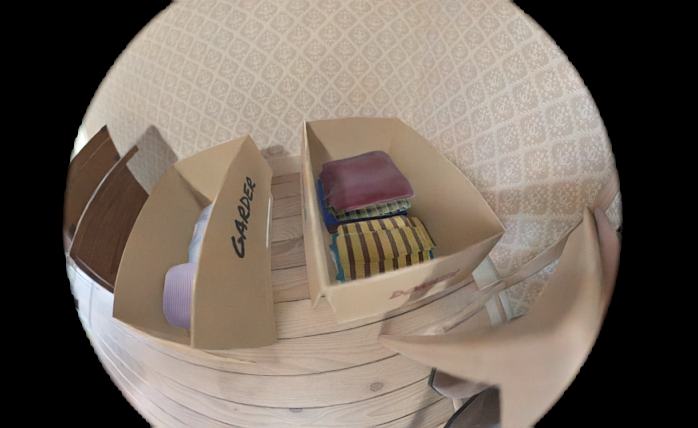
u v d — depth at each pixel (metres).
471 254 0.201
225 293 0.193
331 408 0.232
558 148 0.106
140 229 0.220
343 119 0.465
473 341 0.069
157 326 0.188
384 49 0.371
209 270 0.179
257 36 0.249
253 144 0.433
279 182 0.713
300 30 0.275
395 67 0.437
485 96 0.250
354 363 0.314
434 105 0.465
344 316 0.240
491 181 0.339
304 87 0.464
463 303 0.388
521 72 0.101
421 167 0.423
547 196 0.169
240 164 0.340
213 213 0.220
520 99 0.152
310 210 0.218
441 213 0.377
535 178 0.195
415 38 0.320
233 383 0.240
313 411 0.223
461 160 0.436
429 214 0.430
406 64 0.424
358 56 0.393
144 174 0.427
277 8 0.175
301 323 0.376
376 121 0.488
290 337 0.351
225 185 0.268
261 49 0.297
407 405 0.224
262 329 0.236
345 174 0.496
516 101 0.166
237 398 0.211
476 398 0.104
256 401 0.219
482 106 0.277
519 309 0.241
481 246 0.194
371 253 0.359
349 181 0.472
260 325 0.236
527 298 0.221
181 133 0.411
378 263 0.355
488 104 0.254
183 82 0.256
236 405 0.193
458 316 0.233
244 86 0.390
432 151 0.358
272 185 0.701
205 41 0.173
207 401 0.168
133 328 0.073
